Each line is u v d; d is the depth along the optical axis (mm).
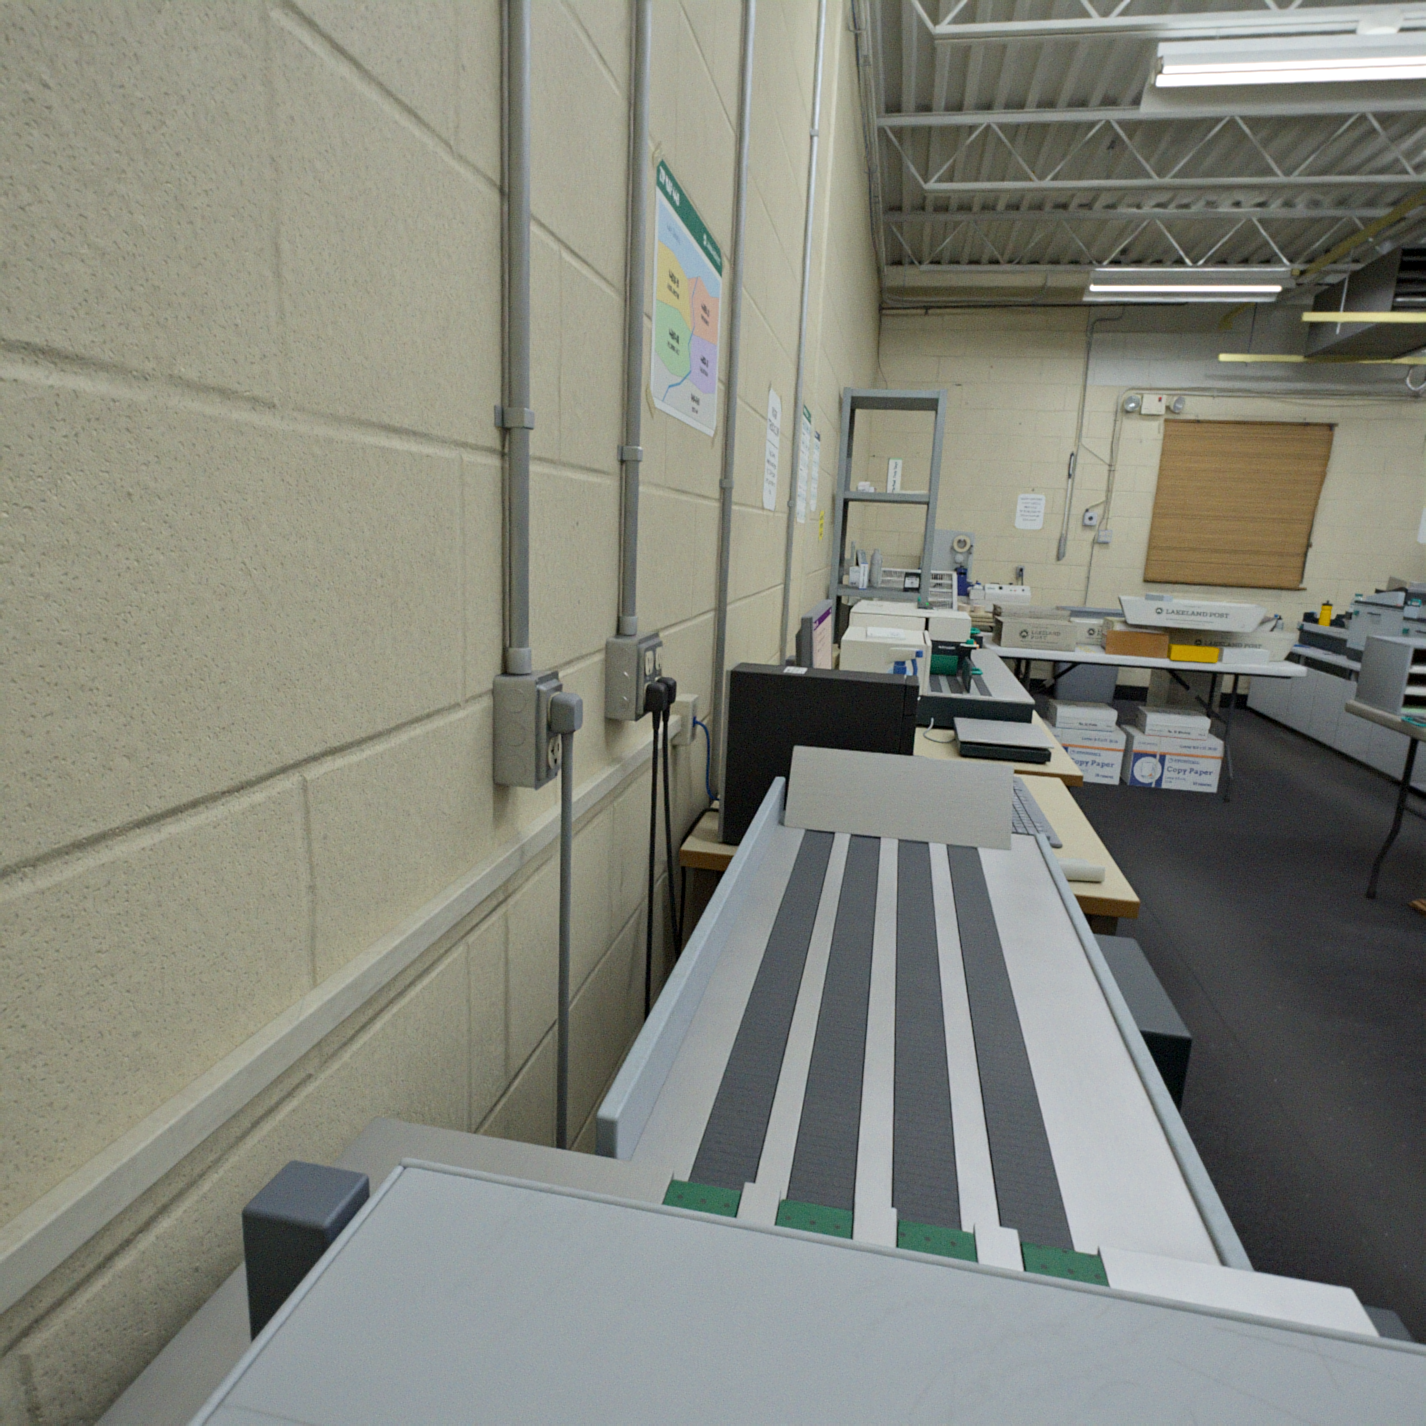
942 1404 227
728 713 1415
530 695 776
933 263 7264
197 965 464
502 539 775
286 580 506
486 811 789
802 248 2471
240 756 482
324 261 515
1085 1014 795
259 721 494
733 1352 239
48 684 368
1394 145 4763
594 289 940
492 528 754
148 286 400
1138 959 915
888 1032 750
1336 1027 2433
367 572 582
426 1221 278
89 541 381
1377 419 6812
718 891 895
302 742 532
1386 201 5455
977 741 2108
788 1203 497
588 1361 234
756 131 1708
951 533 7402
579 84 855
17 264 341
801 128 2266
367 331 561
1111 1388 234
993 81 4343
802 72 2205
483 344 711
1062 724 4855
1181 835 4016
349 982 574
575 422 919
